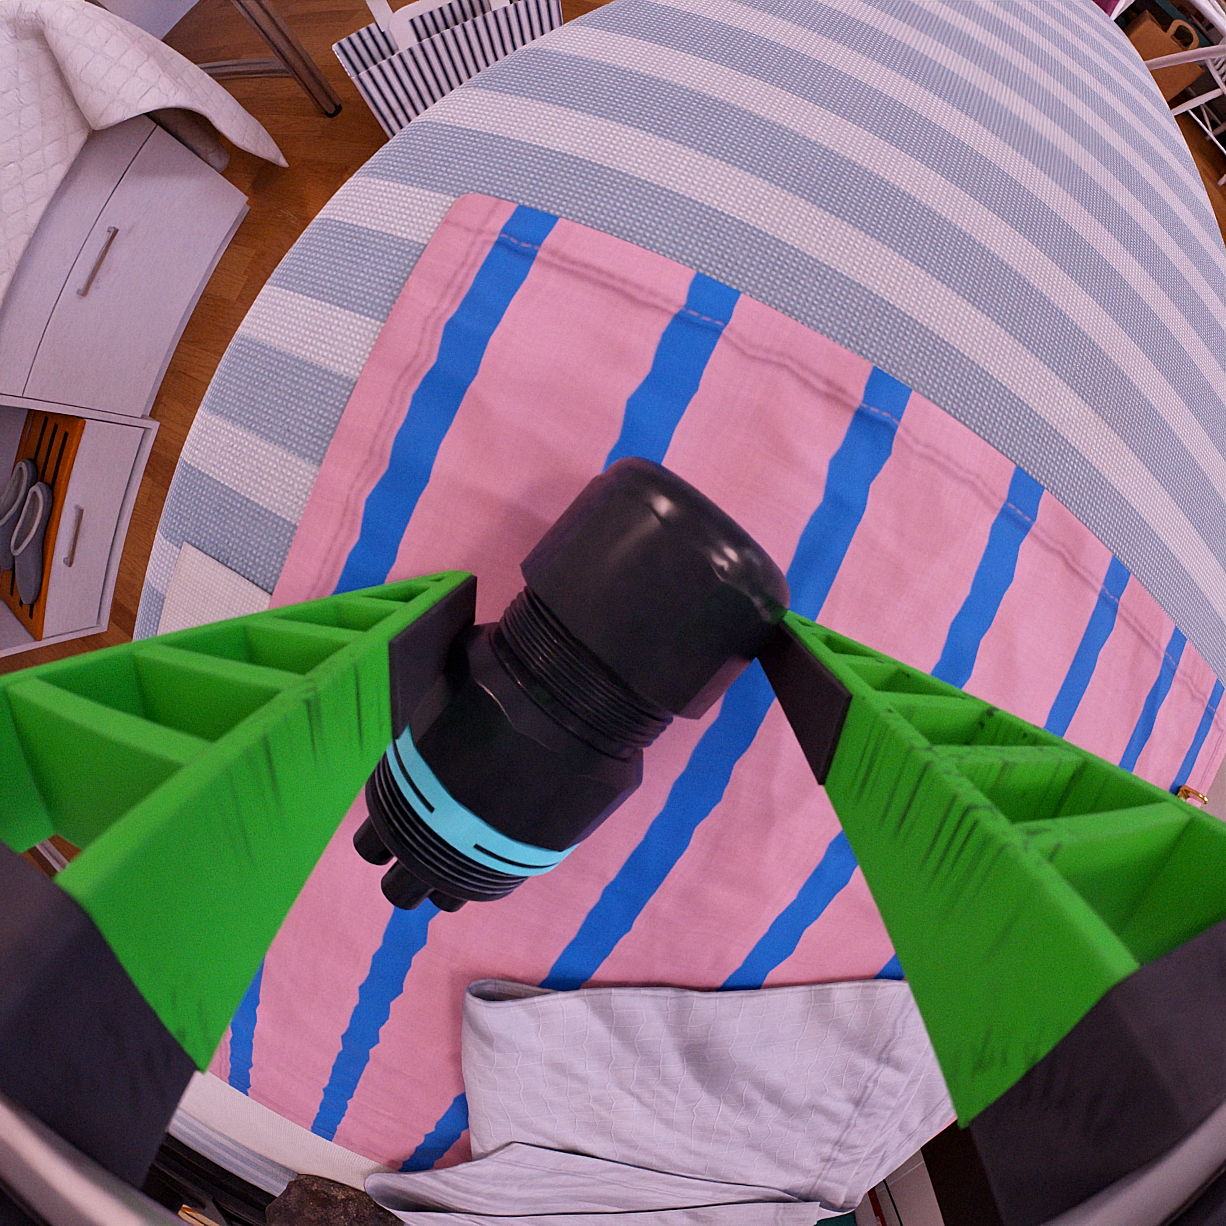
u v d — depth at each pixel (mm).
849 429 104
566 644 75
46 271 469
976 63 87
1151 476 103
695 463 105
